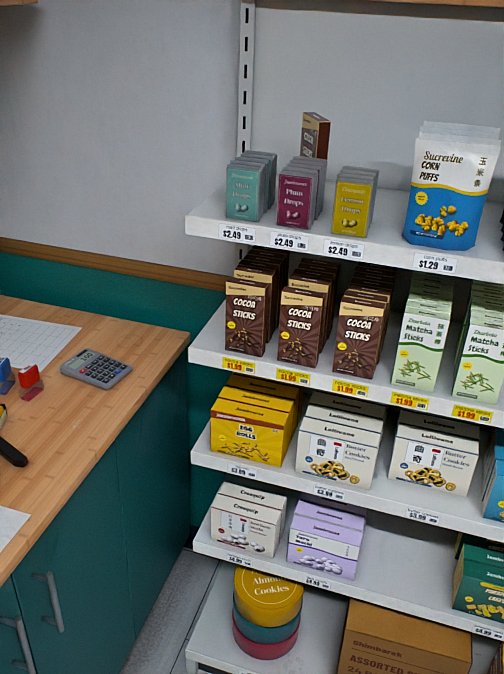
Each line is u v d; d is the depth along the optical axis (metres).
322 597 1.843
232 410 1.342
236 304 1.188
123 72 1.398
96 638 1.473
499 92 1.134
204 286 1.608
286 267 1.309
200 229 1.109
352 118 1.236
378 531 1.605
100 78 1.422
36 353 1.543
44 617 1.194
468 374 1.109
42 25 1.402
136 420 1.458
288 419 1.343
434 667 1.479
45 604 1.199
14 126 1.554
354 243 1.031
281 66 1.229
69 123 1.503
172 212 1.537
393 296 1.399
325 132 1.109
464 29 1.102
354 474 1.308
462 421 1.335
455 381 1.124
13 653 1.118
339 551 1.438
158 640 1.860
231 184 1.069
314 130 1.117
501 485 1.207
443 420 1.336
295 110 1.263
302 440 1.306
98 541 1.380
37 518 1.096
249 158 1.098
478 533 1.258
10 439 1.270
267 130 1.301
